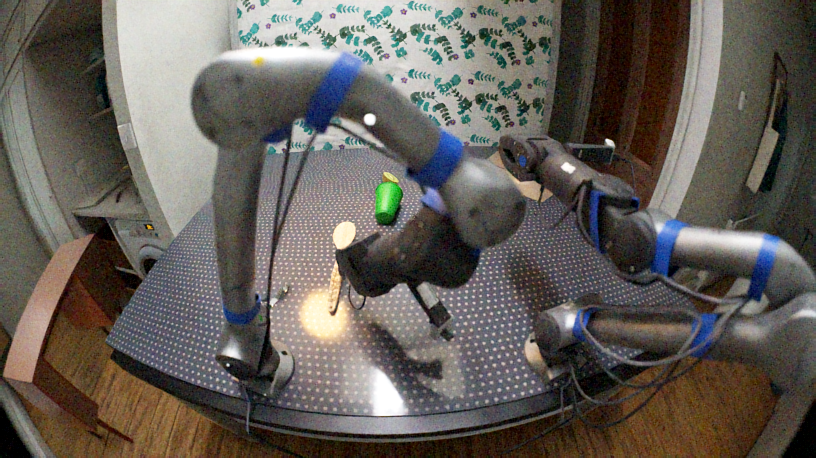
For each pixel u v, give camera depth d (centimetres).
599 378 33.5
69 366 55.5
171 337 38.1
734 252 10.4
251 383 32.5
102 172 105.3
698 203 80.3
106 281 86.8
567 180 32.3
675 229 17.6
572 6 139.2
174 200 77.2
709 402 54.6
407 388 36.9
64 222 71.4
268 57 14.2
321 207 83.0
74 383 48.9
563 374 34.6
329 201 86.0
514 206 21.8
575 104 161.3
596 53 132.5
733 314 10.0
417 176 21.3
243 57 13.7
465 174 21.1
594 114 148.0
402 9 96.0
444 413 33.1
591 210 27.6
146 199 67.6
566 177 32.5
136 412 63.4
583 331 26.2
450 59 107.7
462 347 43.4
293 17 93.8
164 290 48.4
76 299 62.3
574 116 161.6
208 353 37.6
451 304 52.0
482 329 46.4
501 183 21.1
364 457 79.7
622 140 124.1
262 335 33.0
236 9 87.2
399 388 36.9
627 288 49.9
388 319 49.1
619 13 103.6
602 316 27.6
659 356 32.8
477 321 48.1
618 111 125.3
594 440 71.6
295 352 41.5
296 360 40.1
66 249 68.7
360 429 30.7
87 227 90.1
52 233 76.2
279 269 59.5
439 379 38.2
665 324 17.5
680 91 75.9
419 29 100.7
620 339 23.0
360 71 16.9
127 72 47.6
